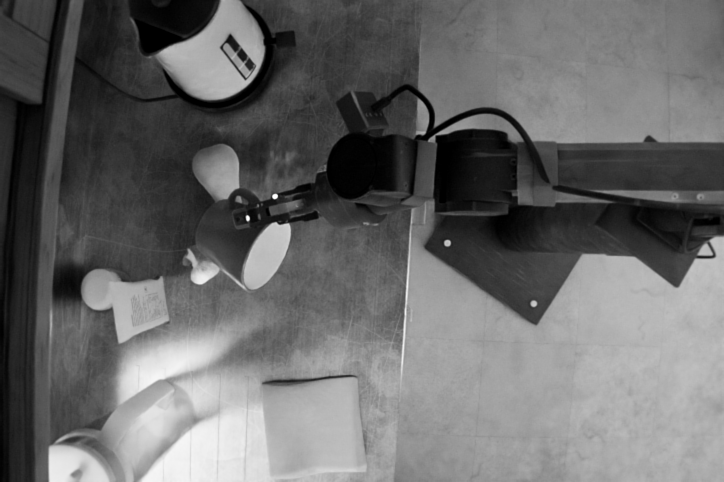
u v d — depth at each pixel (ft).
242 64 2.304
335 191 1.441
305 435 2.493
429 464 5.108
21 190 0.979
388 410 2.536
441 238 5.147
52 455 1.588
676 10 5.263
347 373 2.544
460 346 5.149
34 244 0.967
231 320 2.556
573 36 5.255
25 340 0.952
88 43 2.419
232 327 2.554
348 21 2.606
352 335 2.550
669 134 5.214
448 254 5.141
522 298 5.122
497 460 5.105
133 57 2.606
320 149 2.583
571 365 5.135
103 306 2.368
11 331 0.969
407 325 5.159
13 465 0.959
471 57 5.251
